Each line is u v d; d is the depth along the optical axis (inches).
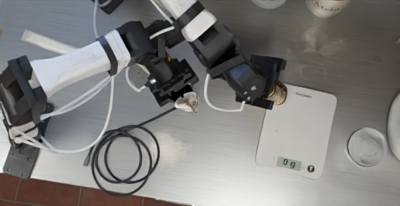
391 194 56.33
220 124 57.38
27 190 90.03
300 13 58.90
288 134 56.49
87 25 58.85
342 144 57.03
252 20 58.83
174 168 56.80
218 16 58.91
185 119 57.46
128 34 44.18
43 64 41.13
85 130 57.37
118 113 57.59
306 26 58.71
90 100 57.78
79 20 58.93
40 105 41.23
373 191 56.38
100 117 57.54
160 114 57.33
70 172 56.80
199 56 43.98
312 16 58.85
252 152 56.97
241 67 43.75
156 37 46.27
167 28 45.12
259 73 47.85
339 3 53.97
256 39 58.55
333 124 57.31
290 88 57.12
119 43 43.60
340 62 58.18
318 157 56.16
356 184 56.49
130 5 59.12
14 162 56.54
